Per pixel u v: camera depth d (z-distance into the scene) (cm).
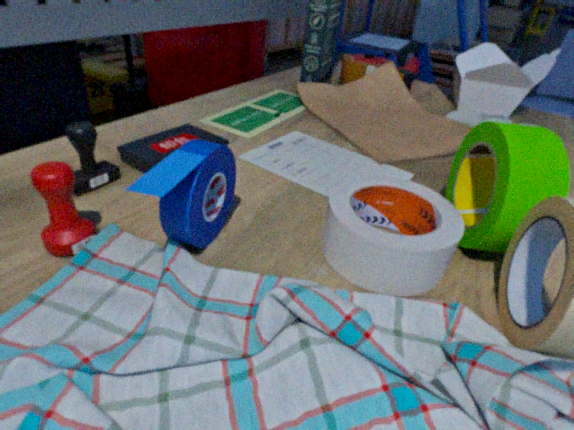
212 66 214.6
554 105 223.1
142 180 25.2
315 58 68.4
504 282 30.7
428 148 56.5
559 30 1178.2
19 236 32.3
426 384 22.6
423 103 77.1
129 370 22.1
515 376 24.1
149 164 41.5
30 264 29.7
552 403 22.9
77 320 25.8
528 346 24.6
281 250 34.2
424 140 59.0
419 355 26.1
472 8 395.9
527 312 28.5
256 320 24.9
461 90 71.8
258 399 22.2
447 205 34.1
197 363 23.5
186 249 33.1
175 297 26.4
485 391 20.7
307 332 24.3
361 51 148.6
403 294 30.9
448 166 52.9
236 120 58.8
